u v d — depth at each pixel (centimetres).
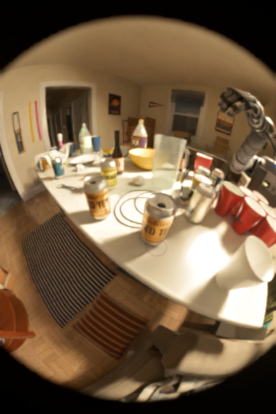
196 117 206.3
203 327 29.6
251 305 10.1
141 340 40.7
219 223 32.4
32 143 115.2
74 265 82.2
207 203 25.7
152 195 21.5
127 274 77.7
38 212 128.0
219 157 174.6
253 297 11.5
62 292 61.2
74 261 85.2
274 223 17.6
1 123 44.4
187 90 160.6
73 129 261.1
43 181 50.4
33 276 62.4
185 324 45.5
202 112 184.3
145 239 24.6
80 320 44.7
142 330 47.3
